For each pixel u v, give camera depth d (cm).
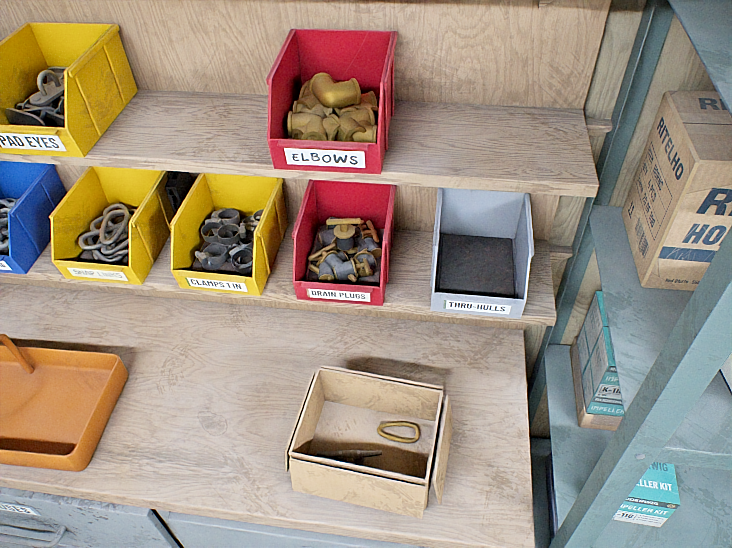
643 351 67.8
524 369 102.2
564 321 105.8
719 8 57.0
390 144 70.4
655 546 84.9
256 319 112.0
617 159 80.2
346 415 96.2
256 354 106.3
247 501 87.5
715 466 60.6
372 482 80.2
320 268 84.6
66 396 100.8
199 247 91.4
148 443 94.6
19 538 101.8
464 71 73.3
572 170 65.8
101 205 96.2
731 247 41.8
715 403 62.7
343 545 89.0
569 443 96.6
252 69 77.3
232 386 101.7
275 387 101.3
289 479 89.7
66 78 66.2
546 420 132.2
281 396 100.0
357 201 90.2
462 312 81.4
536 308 81.8
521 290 80.0
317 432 94.3
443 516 85.1
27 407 99.5
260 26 72.8
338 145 62.9
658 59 70.3
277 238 90.7
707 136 63.2
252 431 95.6
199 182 89.1
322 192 89.8
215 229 92.6
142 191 95.2
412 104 76.6
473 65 72.6
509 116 73.9
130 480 90.3
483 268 85.7
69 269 86.4
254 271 81.3
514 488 87.6
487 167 66.6
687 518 87.5
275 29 72.9
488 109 75.2
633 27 68.1
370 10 69.5
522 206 85.9
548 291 84.0
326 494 84.7
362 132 66.4
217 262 85.9
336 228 83.5
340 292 81.4
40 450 93.9
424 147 69.8
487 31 69.3
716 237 66.8
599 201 85.7
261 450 93.2
